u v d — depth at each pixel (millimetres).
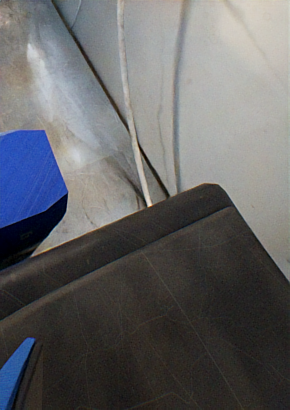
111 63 435
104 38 438
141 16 359
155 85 363
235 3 255
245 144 274
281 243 268
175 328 133
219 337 136
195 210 171
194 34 298
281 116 241
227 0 261
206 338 135
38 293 137
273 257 278
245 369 134
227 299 143
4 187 199
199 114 313
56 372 120
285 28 225
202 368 130
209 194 179
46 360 121
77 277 143
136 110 406
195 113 318
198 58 300
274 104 244
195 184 339
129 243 155
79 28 498
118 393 121
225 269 150
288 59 228
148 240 158
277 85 239
